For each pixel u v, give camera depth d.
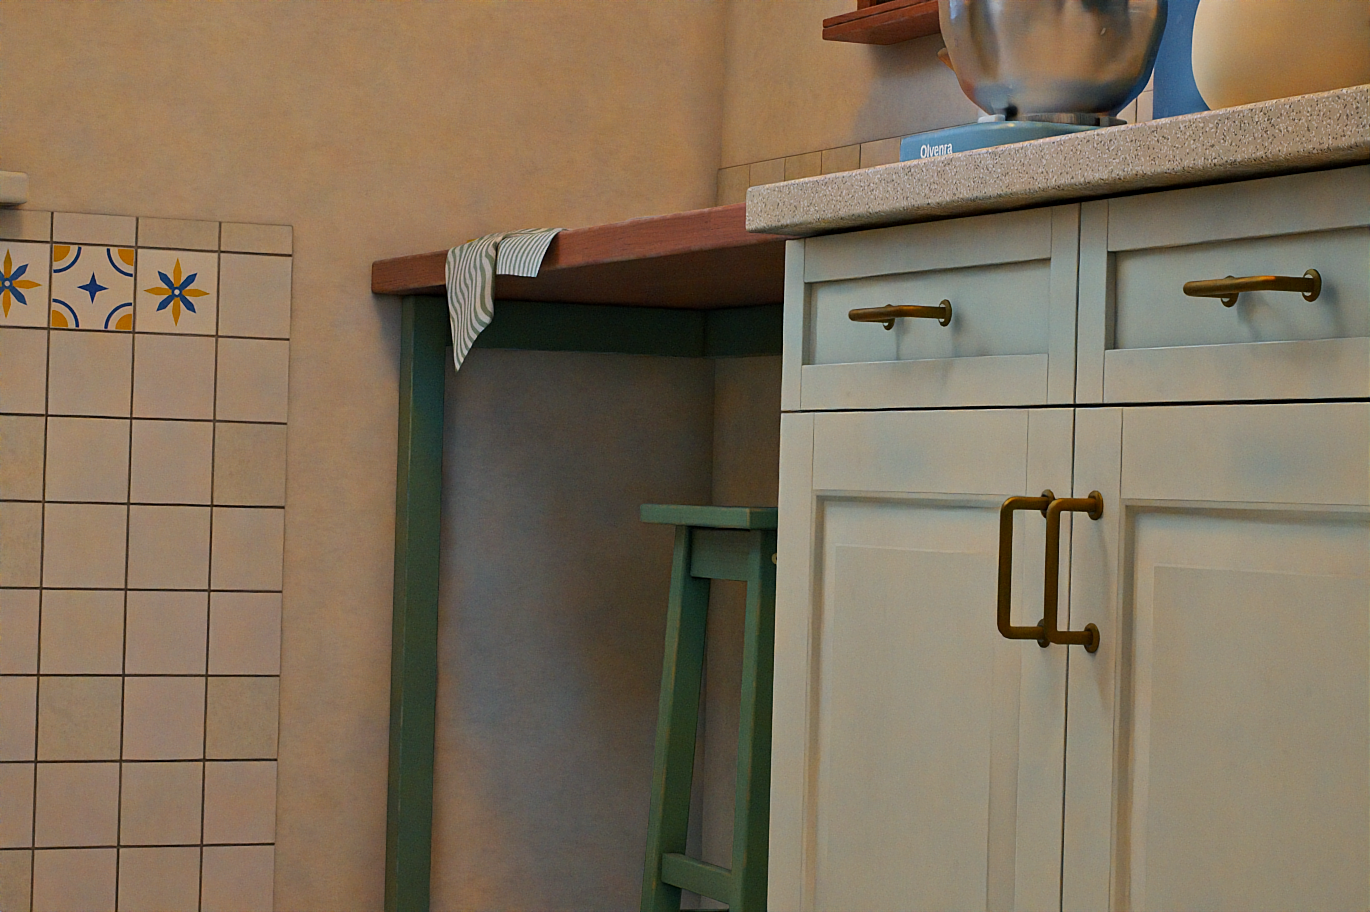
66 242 3.847
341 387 3.986
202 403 3.910
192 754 3.906
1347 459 2.121
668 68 4.158
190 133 3.911
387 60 4.009
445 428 4.040
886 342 2.728
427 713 3.978
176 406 3.898
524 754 4.082
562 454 4.102
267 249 3.942
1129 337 2.382
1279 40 2.212
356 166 3.993
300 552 3.966
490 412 4.063
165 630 3.893
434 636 3.982
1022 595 2.511
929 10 3.507
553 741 4.098
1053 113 2.768
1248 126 2.164
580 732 4.112
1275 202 2.204
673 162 4.161
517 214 4.077
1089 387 2.415
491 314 3.585
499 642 4.069
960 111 3.615
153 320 3.886
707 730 4.175
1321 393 2.149
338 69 3.984
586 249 3.365
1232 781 2.232
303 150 3.967
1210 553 2.269
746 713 3.202
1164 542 2.325
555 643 4.099
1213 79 2.253
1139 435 2.351
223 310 3.920
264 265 3.940
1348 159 2.120
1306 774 2.154
